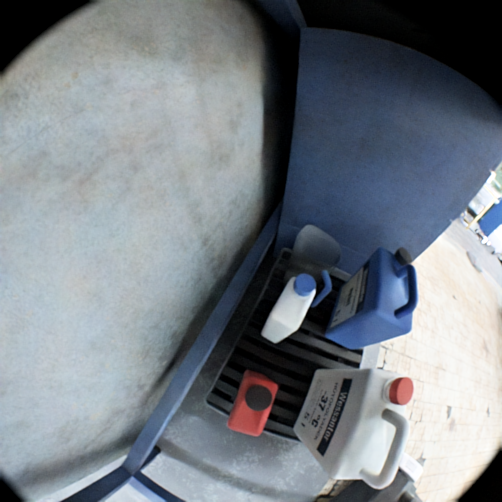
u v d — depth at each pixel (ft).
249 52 0.385
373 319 0.790
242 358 1.388
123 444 0.756
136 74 0.186
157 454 0.940
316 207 1.421
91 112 0.177
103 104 0.188
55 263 0.286
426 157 0.457
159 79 0.252
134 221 0.528
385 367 1.401
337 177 1.064
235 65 0.413
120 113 0.249
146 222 0.585
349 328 1.035
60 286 0.317
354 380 0.656
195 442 1.158
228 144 0.803
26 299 0.205
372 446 0.337
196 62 0.282
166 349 1.111
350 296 1.230
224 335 1.852
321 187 1.224
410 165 0.591
